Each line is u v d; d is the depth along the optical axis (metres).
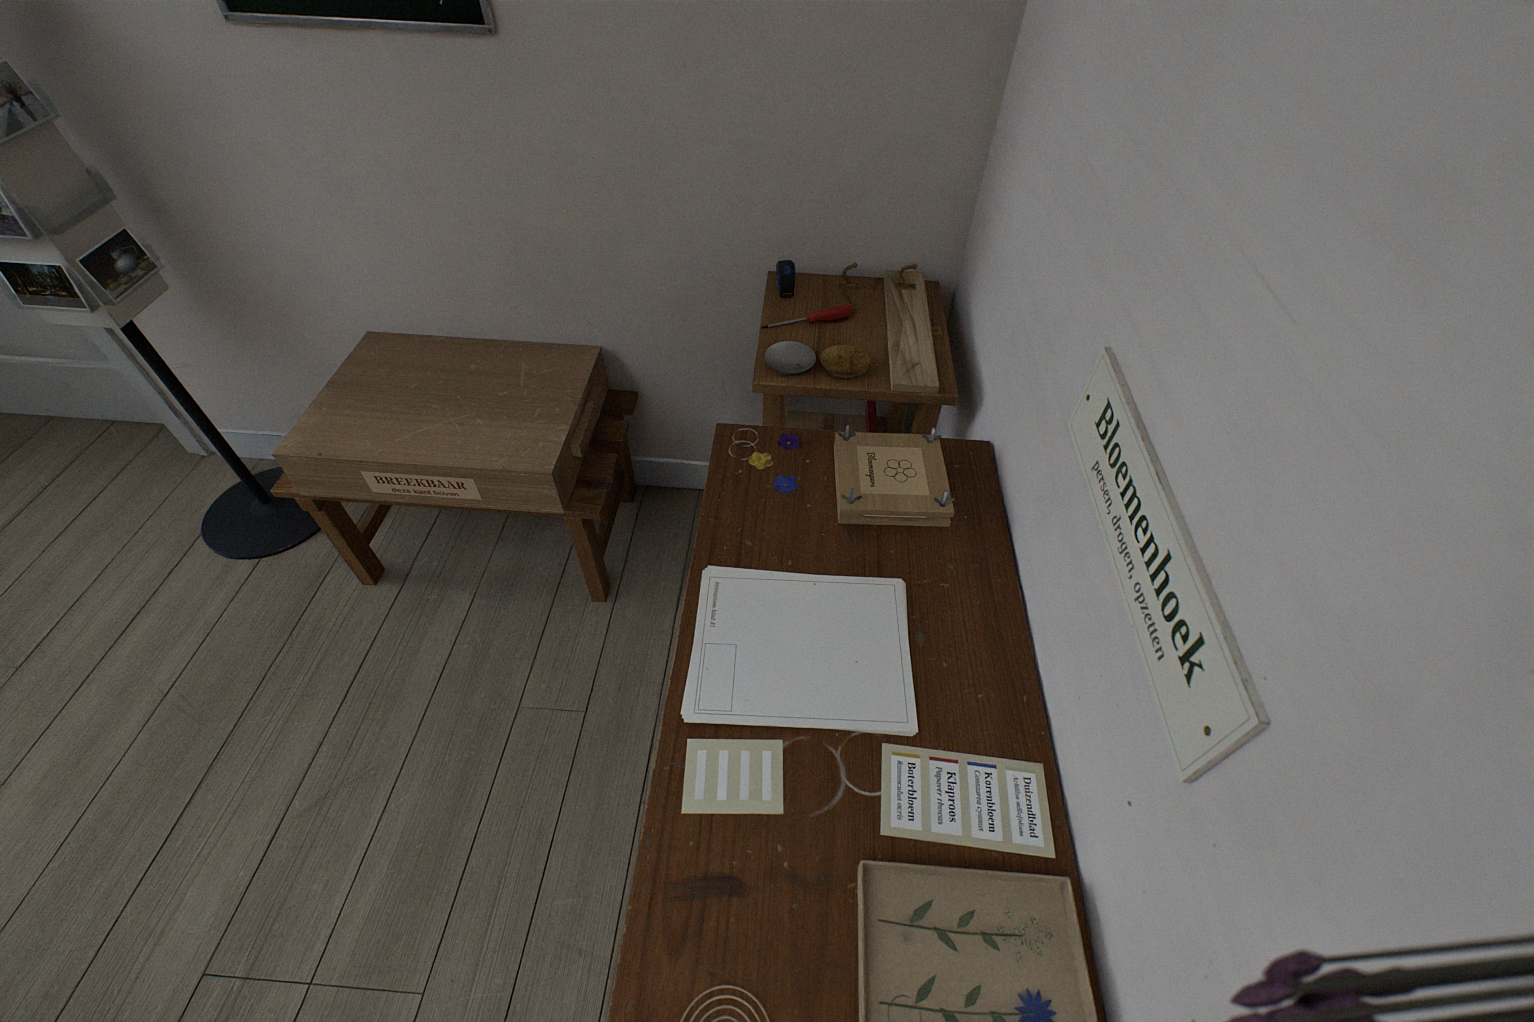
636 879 0.765
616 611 1.929
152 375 2.054
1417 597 0.392
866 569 1.053
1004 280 1.251
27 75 1.442
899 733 0.881
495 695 1.755
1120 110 0.820
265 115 1.470
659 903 0.750
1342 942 0.426
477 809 1.573
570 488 1.666
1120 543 0.726
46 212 1.366
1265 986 0.270
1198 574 0.587
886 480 1.127
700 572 1.041
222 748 1.649
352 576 1.983
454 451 1.566
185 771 1.611
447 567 2.012
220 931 1.405
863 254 1.612
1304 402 0.490
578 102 1.408
